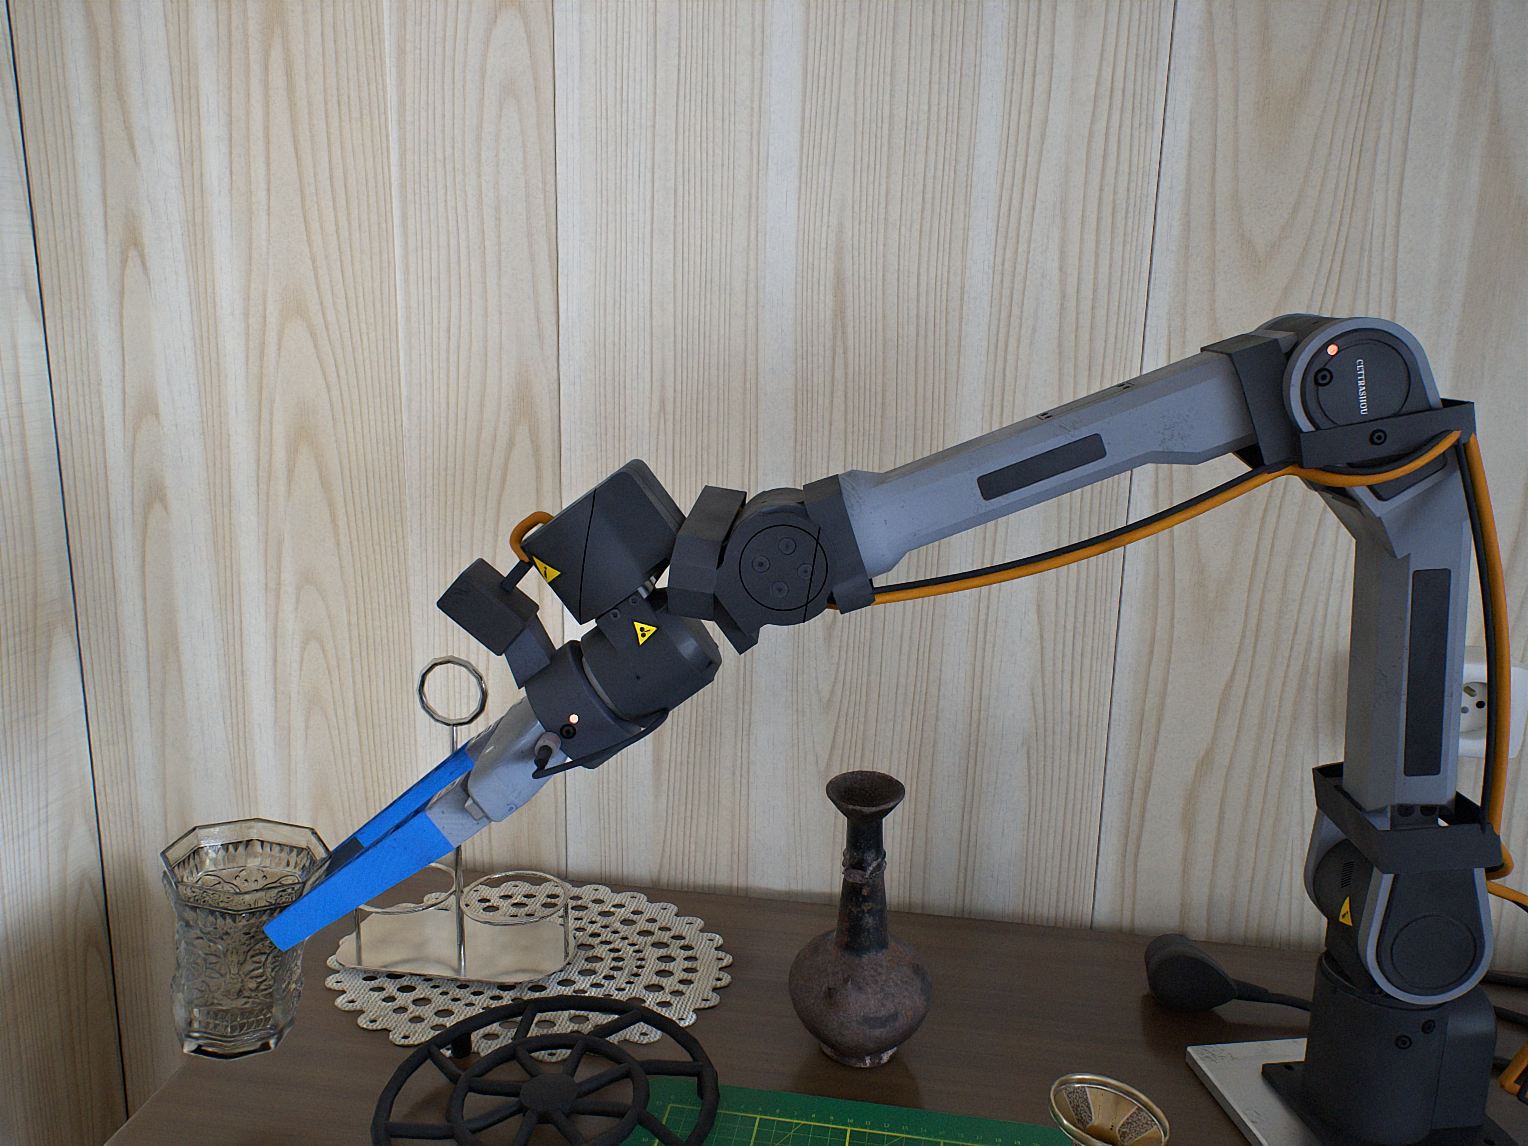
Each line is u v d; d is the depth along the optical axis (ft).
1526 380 2.570
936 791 2.968
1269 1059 2.366
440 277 2.880
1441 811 2.030
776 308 2.775
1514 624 2.679
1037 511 2.784
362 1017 2.491
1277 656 2.772
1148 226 2.617
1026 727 2.898
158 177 2.934
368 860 1.998
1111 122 2.584
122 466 3.115
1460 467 1.798
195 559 3.141
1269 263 2.596
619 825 3.120
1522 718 2.586
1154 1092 2.318
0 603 2.969
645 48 2.697
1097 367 2.695
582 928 2.855
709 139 2.717
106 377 3.068
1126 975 2.709
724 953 2.753
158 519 3.132
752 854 3.080
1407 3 2.454
